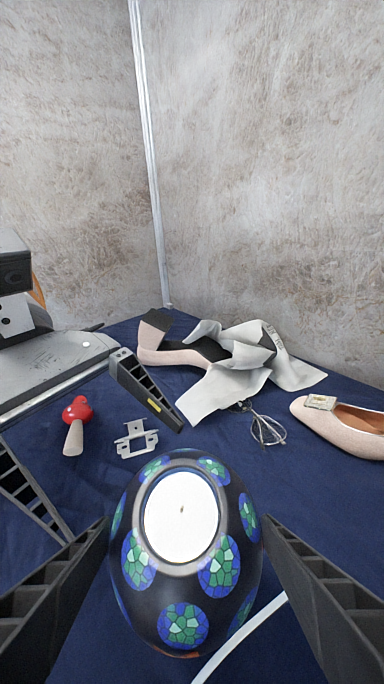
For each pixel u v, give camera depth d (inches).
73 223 21.66
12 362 6.63
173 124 20.64
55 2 16.22
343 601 2.89
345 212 13.76
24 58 16.16
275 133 14.94
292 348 20.13
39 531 9.70
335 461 11.69
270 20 13.09
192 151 20.20
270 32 13.28
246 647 6.88
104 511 10.22
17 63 16.03
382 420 12.41
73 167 20.15
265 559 8.55
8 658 2.16
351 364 16.86
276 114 14.52
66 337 7.87
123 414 15.21
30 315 7.13
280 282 18.61
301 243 16.28
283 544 3.86
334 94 12.25
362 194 12.89
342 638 2.46
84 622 7.46
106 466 12.07
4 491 4.64
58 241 21.38
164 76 19.50
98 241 23.74
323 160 13.62
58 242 21.40
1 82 15.85
